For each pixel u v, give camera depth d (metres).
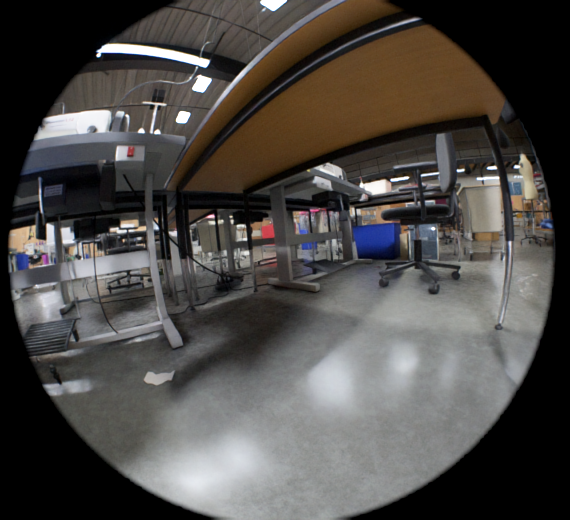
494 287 0.558
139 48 0.615
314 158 0.778
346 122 0.478
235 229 2.445
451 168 0.660
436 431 0.144
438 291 0.730
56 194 0.326
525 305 0.295
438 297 0.687
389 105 0.360
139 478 0.081
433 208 0.747
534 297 0.288
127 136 0.380
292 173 0.886
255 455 0.186
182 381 0.378
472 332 0.356
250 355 0.518
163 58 2.118
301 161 0.810
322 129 0.527
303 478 0.137
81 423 0.122
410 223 0.952
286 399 0.328
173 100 4.266
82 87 1.558
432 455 0.103
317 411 0.283
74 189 0.387
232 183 1.030
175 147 0.520
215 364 0.469
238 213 2.037
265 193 1.416
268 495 0.108
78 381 0.240
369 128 0.502
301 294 1.102
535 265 0.524
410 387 0.277
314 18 0.131
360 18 0.115
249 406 0.310
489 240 2.236
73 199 0.386
